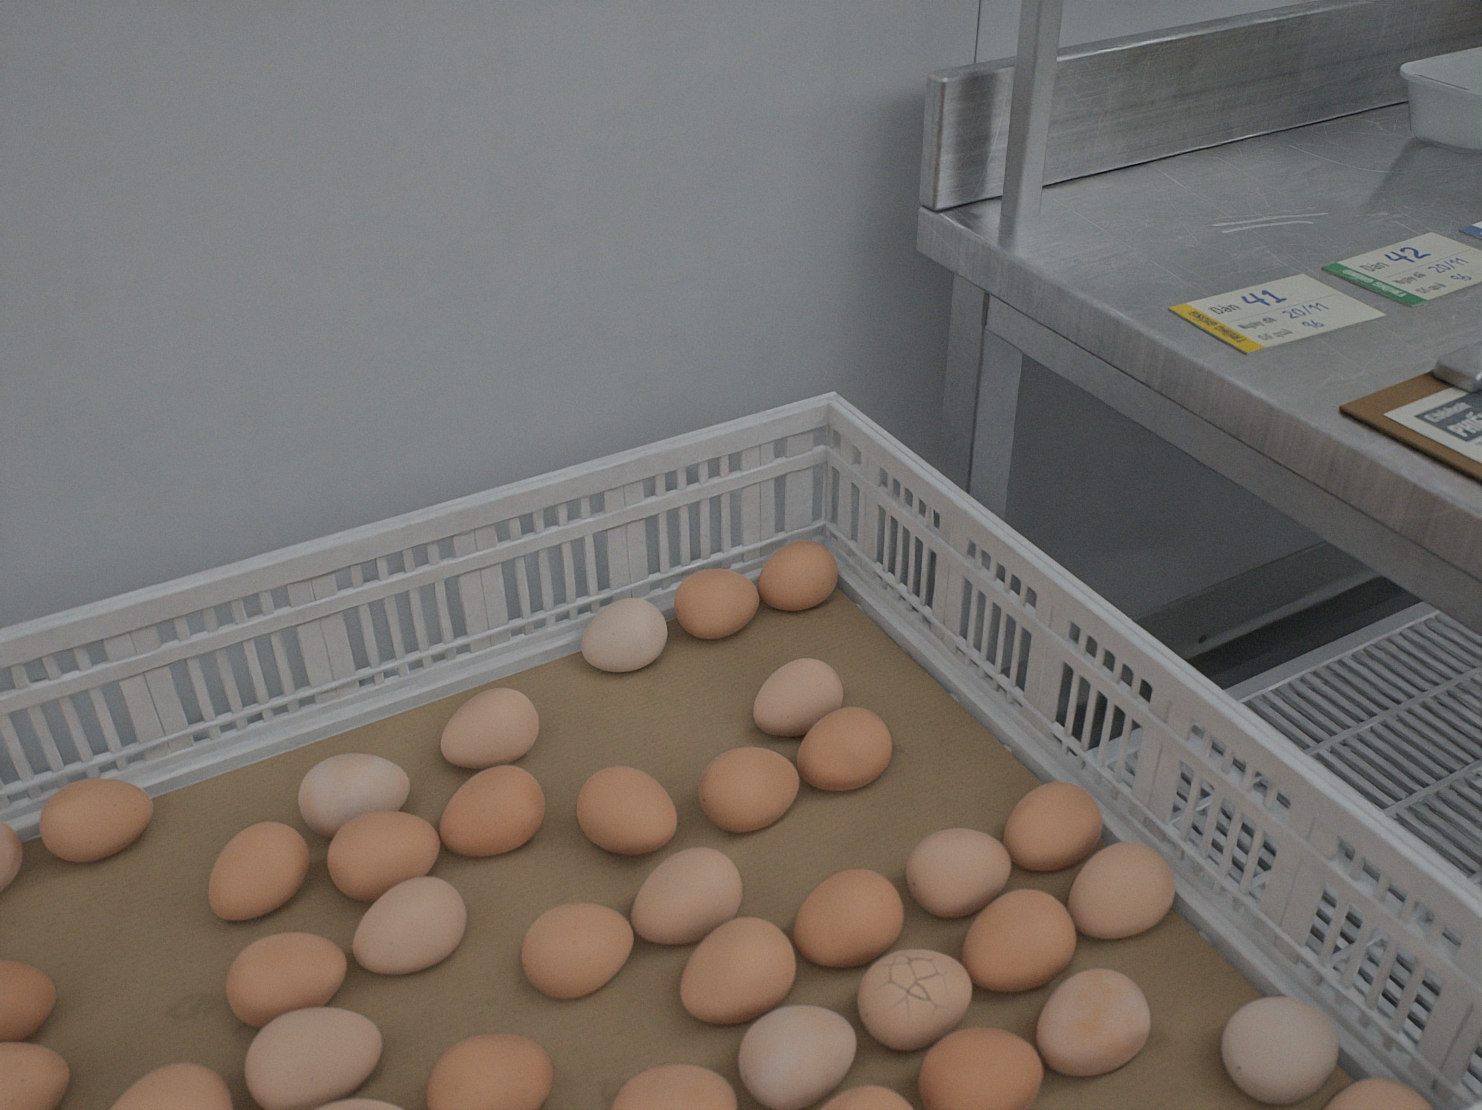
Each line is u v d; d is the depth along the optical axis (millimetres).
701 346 1020
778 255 1013
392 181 844
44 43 718
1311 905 636
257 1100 598
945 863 679
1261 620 1596
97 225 775
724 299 1009
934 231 947
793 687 792
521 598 856
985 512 788
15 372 793
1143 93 980
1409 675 1380
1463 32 1115
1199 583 1506
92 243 778
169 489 874
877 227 1044
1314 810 614
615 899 715
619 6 858
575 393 987
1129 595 1453
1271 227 915
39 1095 597
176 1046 646
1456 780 1260
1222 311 809
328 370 886
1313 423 707
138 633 740
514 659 866
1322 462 709
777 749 805
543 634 876
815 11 927
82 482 844
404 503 964
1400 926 589
